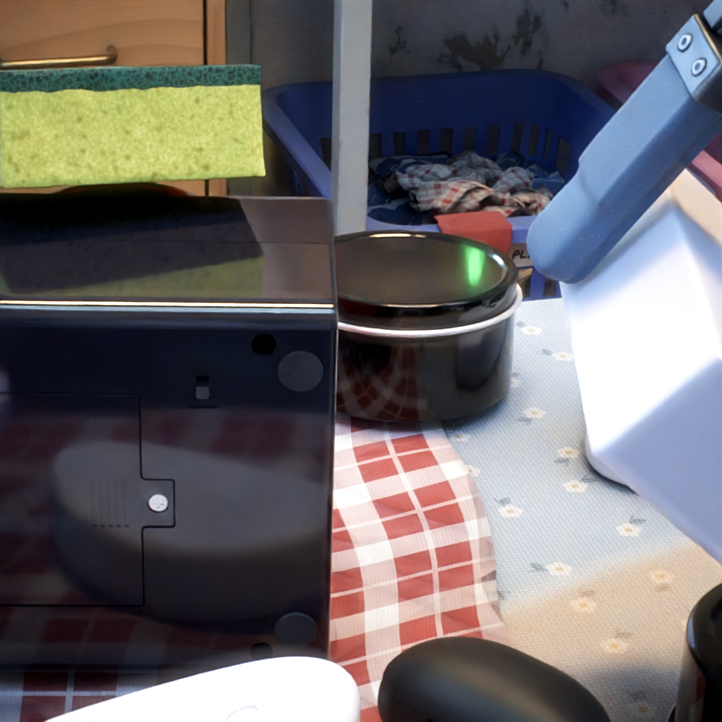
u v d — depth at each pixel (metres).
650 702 0.532
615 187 0.451
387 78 2.420
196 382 0.496
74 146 0.509
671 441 0.420
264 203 0.542
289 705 0.475
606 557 0.599
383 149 2.428
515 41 2.513
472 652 0.490
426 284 0.666
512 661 0.487
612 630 0.563
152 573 0.512
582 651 0.553
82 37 1.857
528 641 0.557
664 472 0.424
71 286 0.488
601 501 0.630
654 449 0.421
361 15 1.837
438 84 2.424
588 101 2.358
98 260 0.503
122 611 0.517
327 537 0.509
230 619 0.519
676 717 0.493
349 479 0.635
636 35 2.554
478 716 0.477
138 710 0.479
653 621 0.568
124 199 0.542
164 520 0.505
